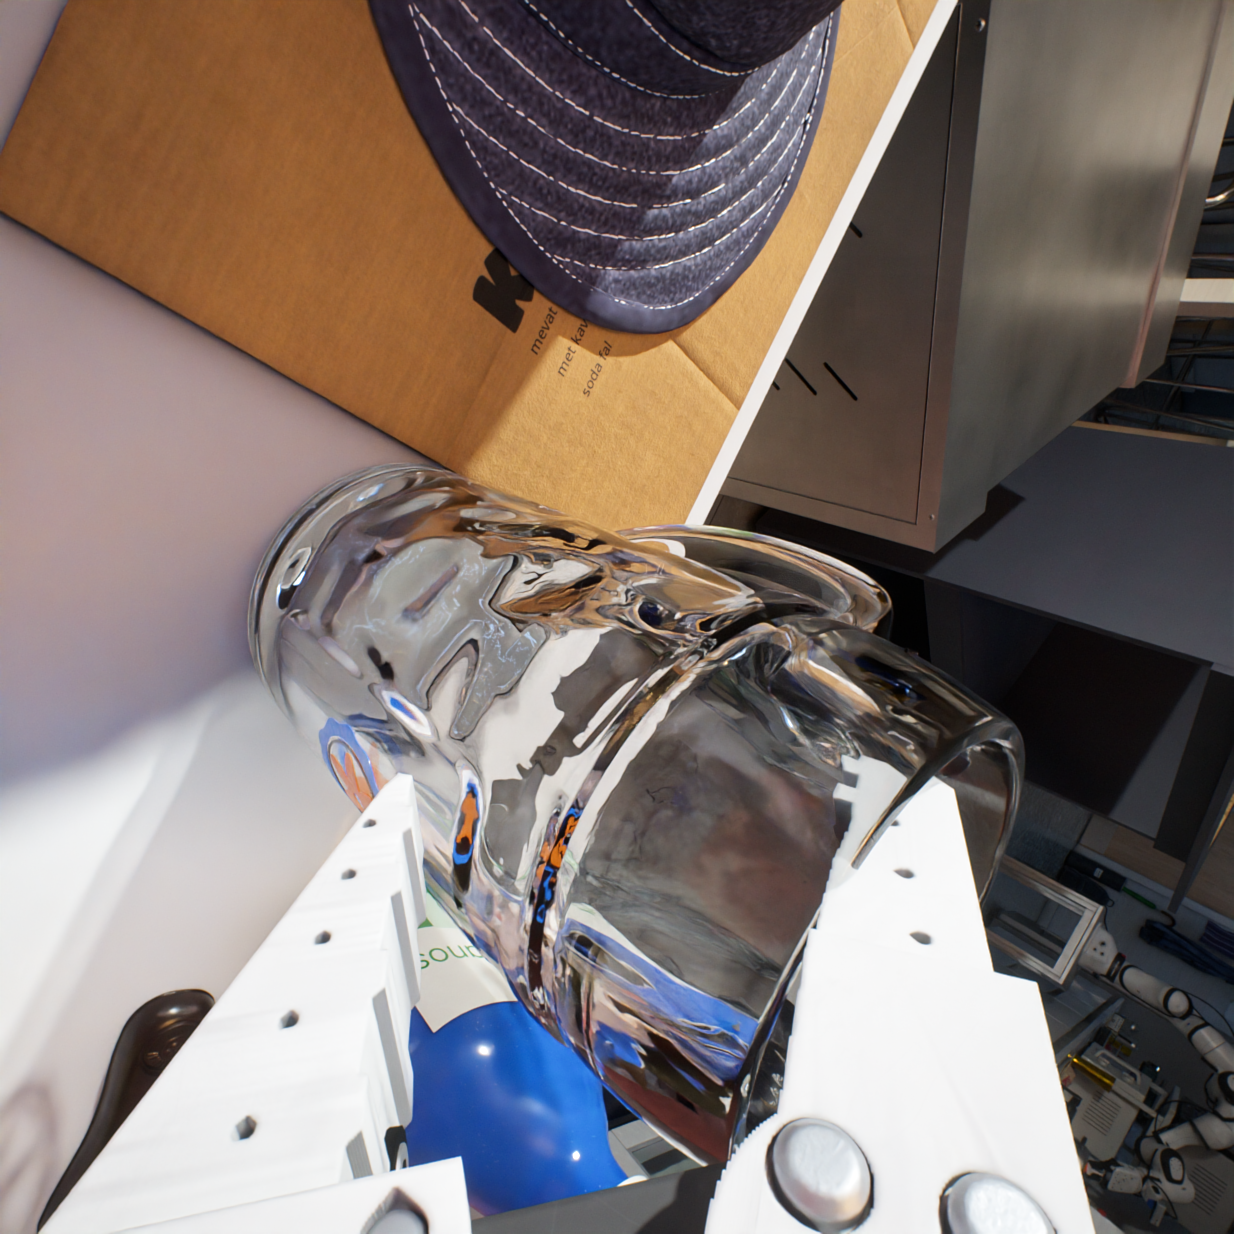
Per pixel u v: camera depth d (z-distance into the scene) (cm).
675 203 21.1
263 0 14.3
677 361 24.8
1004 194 65.3
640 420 24.6
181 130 14.2
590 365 22.5
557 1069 19.4
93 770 17.6
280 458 17.9
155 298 14.8
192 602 17.8
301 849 22.2
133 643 17.2
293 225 16.0
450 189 17.9
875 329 74.2
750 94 20.8
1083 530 137.0
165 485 16.5
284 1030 6.6
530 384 21.3
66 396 14.8
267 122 15.1
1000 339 74.4
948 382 71.1
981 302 69.3
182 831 19.6
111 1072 20.4
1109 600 125.6
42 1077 19.4
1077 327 87.8
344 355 17.6
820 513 91.3
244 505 17.8
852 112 26.2
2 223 13.4
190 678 18.3
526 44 16.8
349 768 14.3
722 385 26.7
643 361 23.8
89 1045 20.0
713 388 26.4
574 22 16.5
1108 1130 313.9
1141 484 138.8
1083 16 64.8
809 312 78.9
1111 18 68.1
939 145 61.9
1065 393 92.5
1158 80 79.1
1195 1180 292.7
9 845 17.0
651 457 25.6
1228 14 83.7
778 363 29.0
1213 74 86.8
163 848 19.4
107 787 18.0
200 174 14.6
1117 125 76.4
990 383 76.4
